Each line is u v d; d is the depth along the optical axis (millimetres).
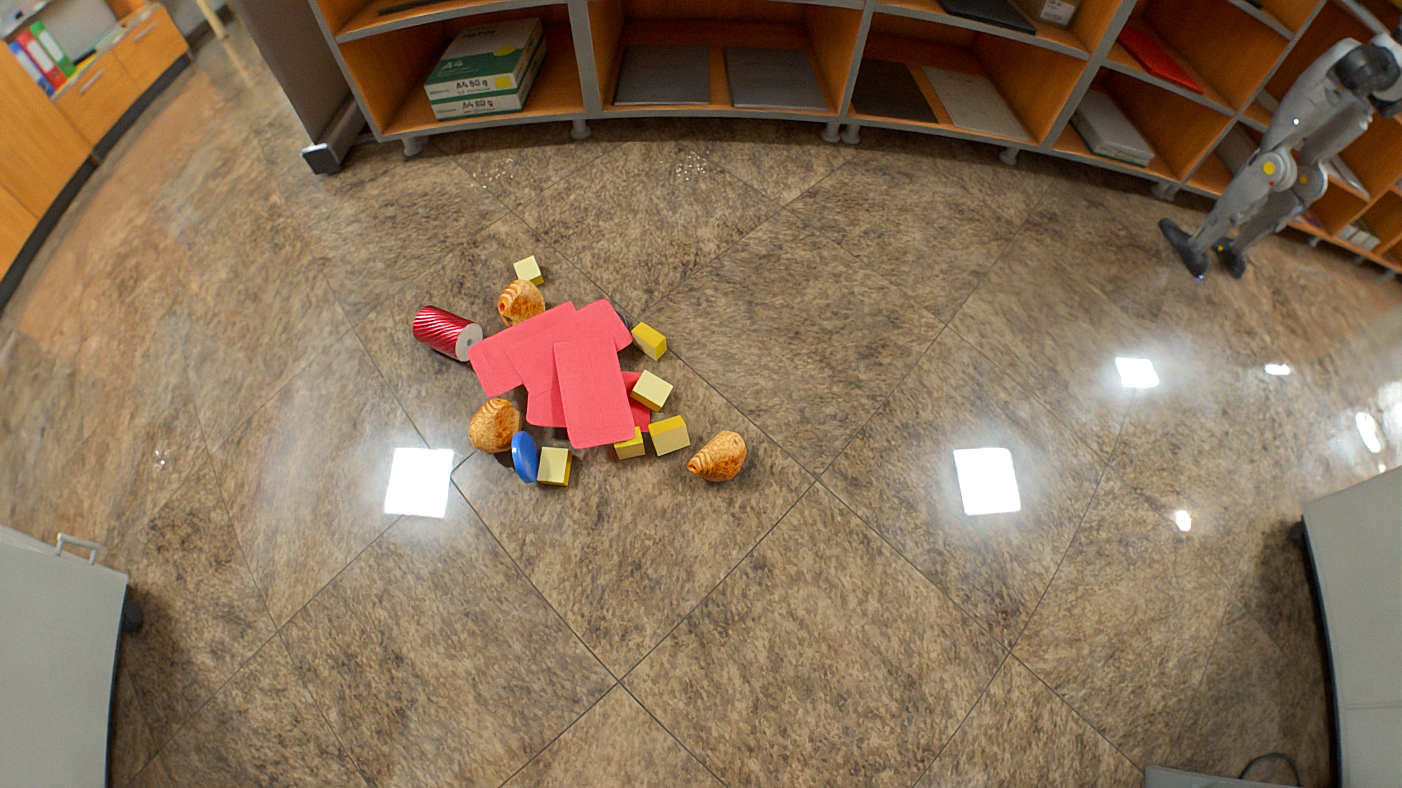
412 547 658
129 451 695
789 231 939
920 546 673
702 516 694
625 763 541
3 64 643
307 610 602
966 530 683
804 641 616
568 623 622
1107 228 1005
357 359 800
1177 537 661
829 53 1007
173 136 1269
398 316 842
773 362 807
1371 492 440
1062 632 606
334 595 617
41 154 944
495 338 736
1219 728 499
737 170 1020
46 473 649
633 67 1057
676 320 840
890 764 537
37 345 821
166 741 465
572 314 777
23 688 276
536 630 616
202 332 830
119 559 593
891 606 636
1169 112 987
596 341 767
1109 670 572
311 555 641
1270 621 570
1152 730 519
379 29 741
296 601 606
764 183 1002
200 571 608
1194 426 761
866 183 1015
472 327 770
